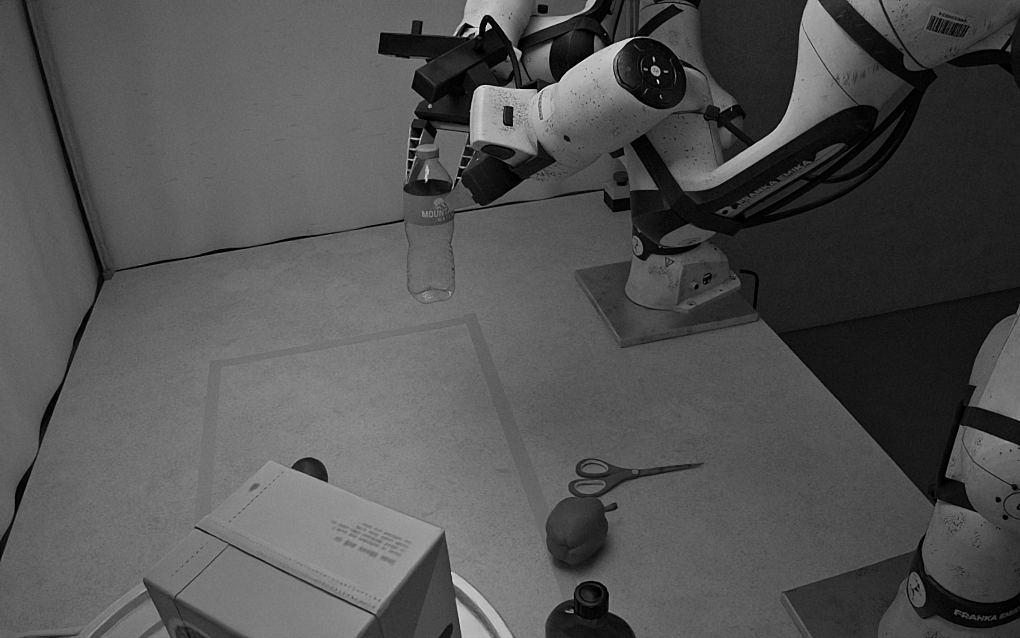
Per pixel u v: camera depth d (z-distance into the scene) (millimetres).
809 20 630
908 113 651
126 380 1442
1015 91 2611
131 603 524
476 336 1495
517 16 1047
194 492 1176
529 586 997
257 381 1416
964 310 2954
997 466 590
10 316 1288
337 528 369
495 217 1931
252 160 1793
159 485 1193
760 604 944
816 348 2816
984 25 551
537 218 1911
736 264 2725
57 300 1515
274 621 324
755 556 1009
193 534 368
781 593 955
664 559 1019
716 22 2291
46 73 1565
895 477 1105
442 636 384
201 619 329
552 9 1785
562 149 770
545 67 1093
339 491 390
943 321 2901
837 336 2870
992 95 2600
